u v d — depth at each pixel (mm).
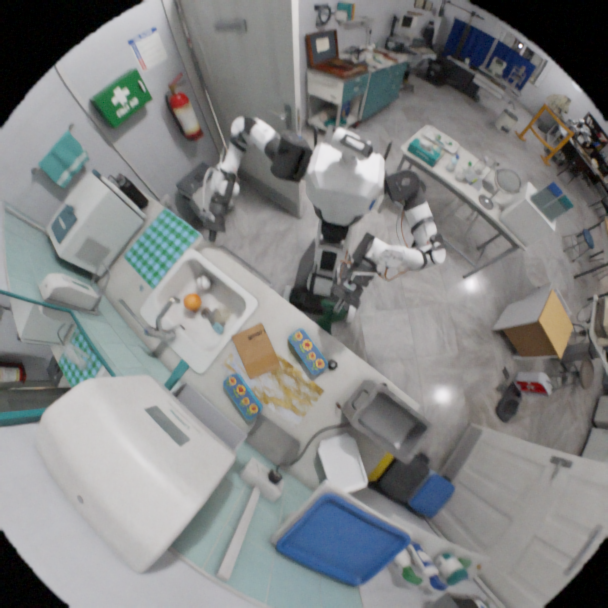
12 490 96
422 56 1507
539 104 2264
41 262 583
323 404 889
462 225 1999
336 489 456
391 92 1987
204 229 1964
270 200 2011
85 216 693
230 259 982
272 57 659
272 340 927
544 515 588
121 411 287
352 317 1664
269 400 889
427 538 648
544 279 1931
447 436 1689
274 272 1897
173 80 829
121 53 393
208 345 1001
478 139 2271
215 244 1939
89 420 242
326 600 315
